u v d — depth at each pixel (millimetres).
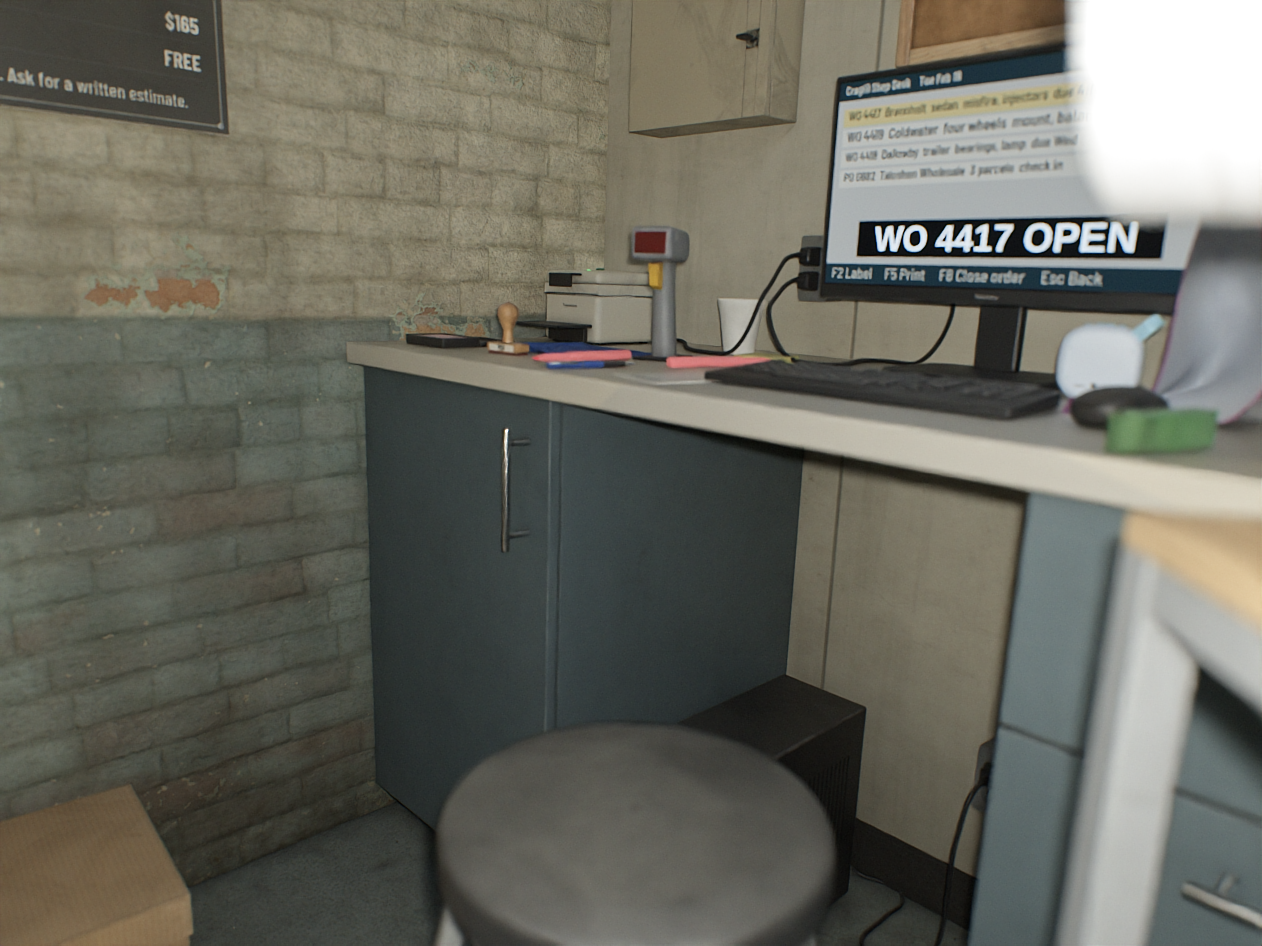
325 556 1596
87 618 1344
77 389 1279
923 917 1527
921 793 1532
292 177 1436
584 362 1194
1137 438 684
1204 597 348
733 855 670
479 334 1734
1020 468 722
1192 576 354
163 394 1360
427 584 1468
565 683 1293
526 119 1721
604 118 1855
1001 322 1217
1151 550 386
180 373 1373
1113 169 300
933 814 1520
